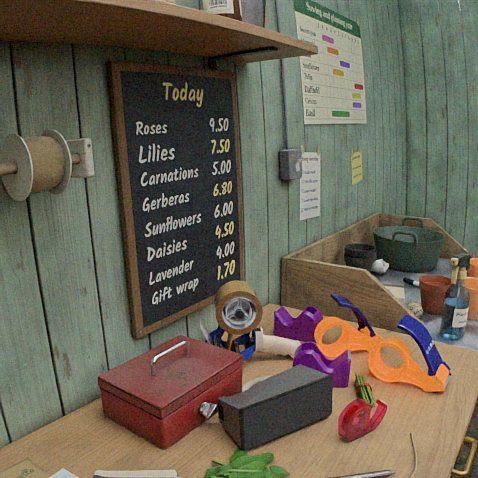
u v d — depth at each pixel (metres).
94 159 0.781
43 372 0.784
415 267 1.517
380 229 1.724
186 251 0.968
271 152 1.173
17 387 0.750
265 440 0.685
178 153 0.900
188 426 0.739
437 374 0.740
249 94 1.064
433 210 2.129
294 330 1.034
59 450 0.724
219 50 0.858
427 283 1.224
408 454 0.610
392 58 1.853
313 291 1.239
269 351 0.949
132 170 0.823
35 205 0.715
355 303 1.150
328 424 0.720
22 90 0.657
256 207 1.161
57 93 0.701
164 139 0.866
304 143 1.297
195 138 0.927
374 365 0.834
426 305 1.179
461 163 1.940
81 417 0.816
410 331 0.762
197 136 0.931
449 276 1.458
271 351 0.949
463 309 0.973
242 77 1.034
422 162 2.099
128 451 0.712
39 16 0.515
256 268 1.209
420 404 0.726
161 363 0.816
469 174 1.925
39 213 0.723
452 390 0.746
